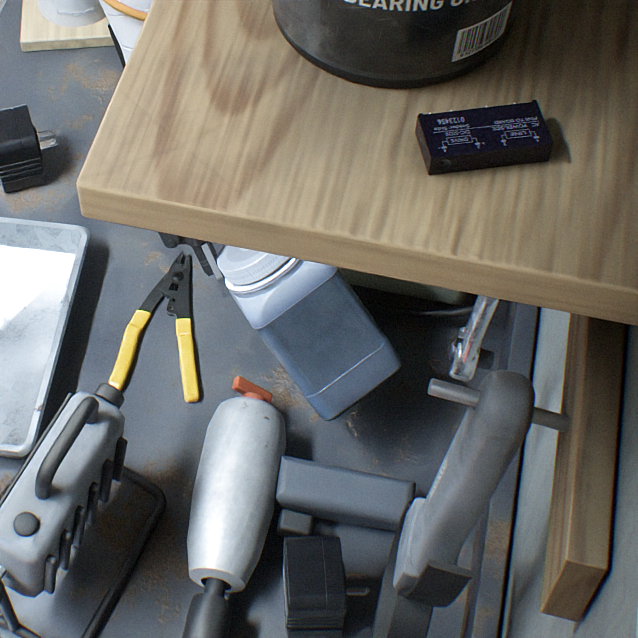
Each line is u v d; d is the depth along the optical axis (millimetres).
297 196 425
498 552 886
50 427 897
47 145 1230
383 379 964
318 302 934
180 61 469
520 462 953
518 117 429
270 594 969
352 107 449
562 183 421
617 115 439
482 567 880
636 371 530
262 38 474
